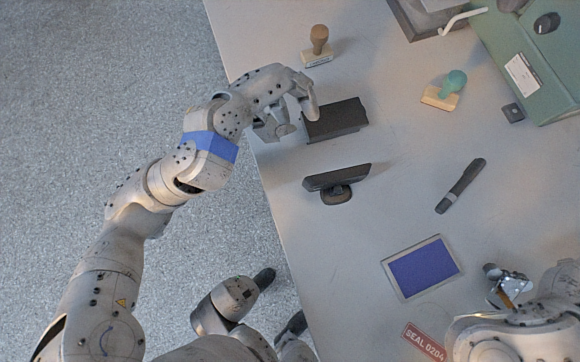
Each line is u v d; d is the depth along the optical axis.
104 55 1.659
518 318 0.245
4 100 1.577
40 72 1.627
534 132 0.526
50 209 1.404
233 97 0.332
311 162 0.511
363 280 0.454
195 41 1.685
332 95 0.549
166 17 1.735
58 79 1.614
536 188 0.496
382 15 0.603
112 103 1.569
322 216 0.483
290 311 1.271
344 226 0.478
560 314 0.240
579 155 0.513
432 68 0.566
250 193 1.424
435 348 0.426
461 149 0.517
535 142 0.520
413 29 0.565
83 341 0.231
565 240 0.471
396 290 0.440
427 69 0.565
